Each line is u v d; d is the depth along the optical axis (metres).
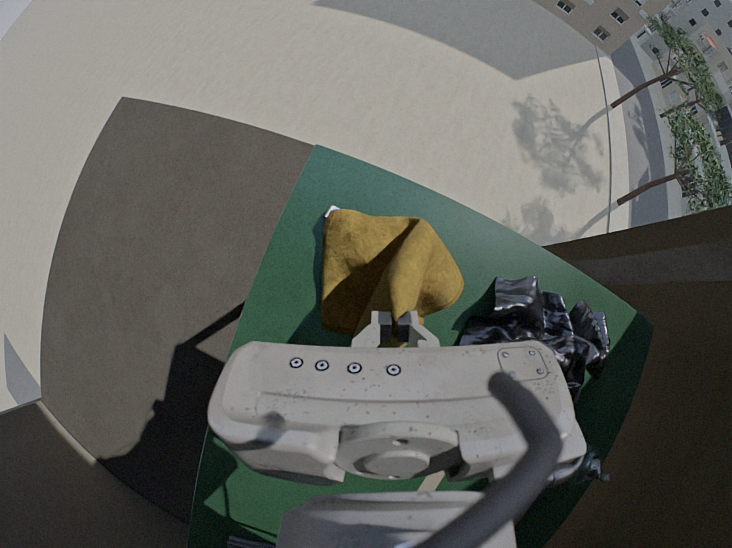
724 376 0.162
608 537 0.215
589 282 0.341
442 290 0.272
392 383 0.131
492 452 0.091
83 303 0.986
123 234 1.038
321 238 0.316
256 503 0.280
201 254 1.067
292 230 0.314
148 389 0.993
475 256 0.328
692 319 0.306
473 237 0.329
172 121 1.096
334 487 0.292
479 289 0.325
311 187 0.319
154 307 1.031
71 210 1.010
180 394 1.009
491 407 0.114
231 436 0.095
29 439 0.531
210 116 1.113
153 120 1.088
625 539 0.170
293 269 0.311
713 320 0.239
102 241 1.023
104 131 1.058
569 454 0.087
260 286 0.306
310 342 0.306
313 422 0.114
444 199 0.330
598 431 0.326
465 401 0.119
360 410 0.120
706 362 0.227
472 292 0.324
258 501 0.281
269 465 0.104
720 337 0.206
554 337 0.287
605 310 0.341
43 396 0.874
